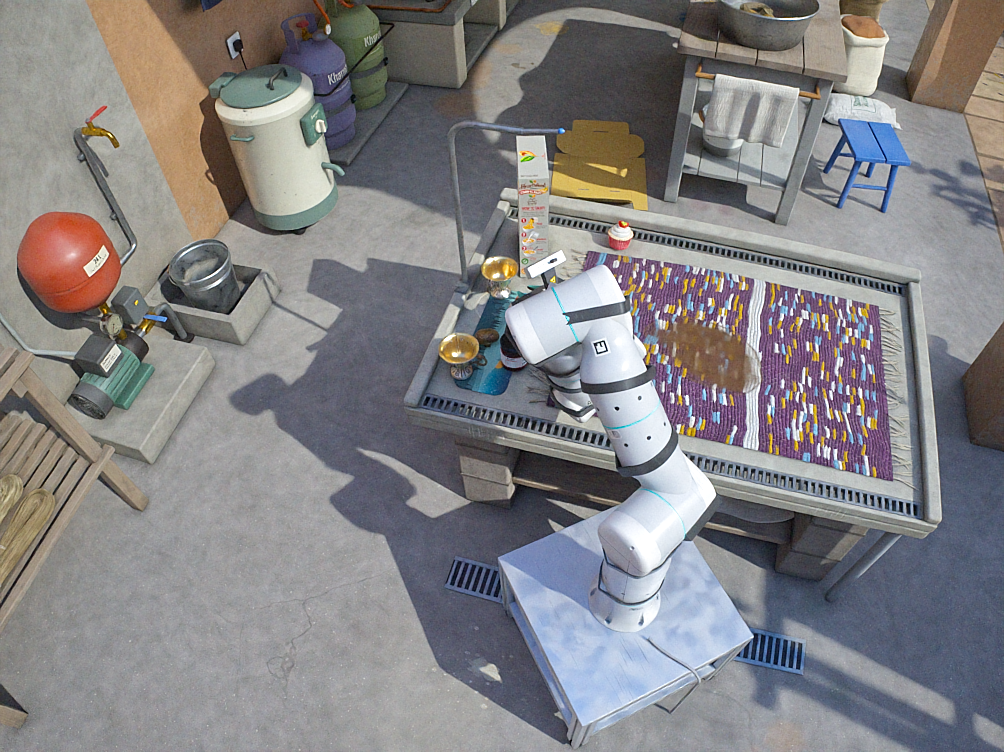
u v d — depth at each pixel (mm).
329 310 2505
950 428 2162
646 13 3960
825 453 1482
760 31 2165
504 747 1637
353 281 2591
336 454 2144
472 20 3799
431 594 1877
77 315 2097
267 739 1643
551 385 1328
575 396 1352
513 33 3794
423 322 2460
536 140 1652
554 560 1550
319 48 2715
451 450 2148
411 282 2580
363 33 2949
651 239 1938
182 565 1924
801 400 1567
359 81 3122
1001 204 2880
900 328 1707
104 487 2078
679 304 1747
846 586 1734
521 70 3522
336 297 2544
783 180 2651
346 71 2859
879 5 3413
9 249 1809
